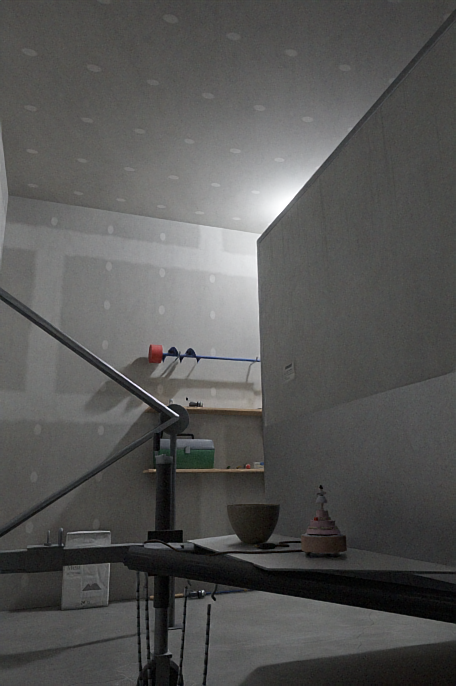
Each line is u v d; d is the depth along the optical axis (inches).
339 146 77.78
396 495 59.54
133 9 92.36
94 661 84.75
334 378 74.48
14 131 122.85
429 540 54.08
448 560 51.44
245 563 49.95
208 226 168.24
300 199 89.49
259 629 101.73
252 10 92.92
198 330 157.63
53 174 139.59
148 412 145.94
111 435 141.16
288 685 72.98
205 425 150.63
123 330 149.87
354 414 68.78
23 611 121.26
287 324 90.72
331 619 108.49
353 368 70.02
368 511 64.35
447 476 52.32
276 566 47.29
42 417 136.55
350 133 75.05
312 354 81.25
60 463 135.10
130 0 90.69
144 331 151.88
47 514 131.04
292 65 105.03
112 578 132.18
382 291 65.11
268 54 102.28
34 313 107.75
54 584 127.60
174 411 114.51
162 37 98.08
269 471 93.07
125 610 119.86
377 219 67.31
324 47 100.94
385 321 64.07
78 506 133.88
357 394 68.67
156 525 70.19
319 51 101.83
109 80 108.05
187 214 160.89
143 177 141.51
